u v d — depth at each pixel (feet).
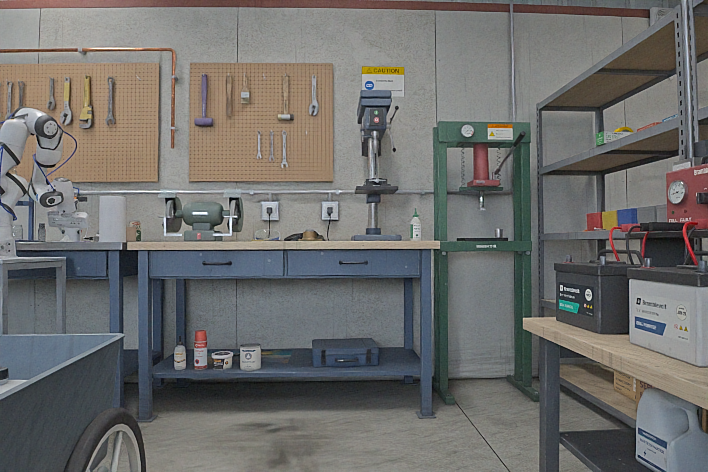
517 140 7.816
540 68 10.178
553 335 4.639
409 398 8.750
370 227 9.131
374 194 9.024
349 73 10.003
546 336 4.794
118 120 9.711
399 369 8.049
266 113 9.838
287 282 9.875
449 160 10.060
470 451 6.455
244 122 9.816
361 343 8.648
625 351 3.648
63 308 7.293
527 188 9.007
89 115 9.574
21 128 6.607
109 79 9.717
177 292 9.497
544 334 4.841
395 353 9.244
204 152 9.772
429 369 7.802
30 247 7.427
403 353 9.240
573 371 9.278
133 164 9.708
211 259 7.688
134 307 9.739
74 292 9.693
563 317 4.995
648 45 6.845
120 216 7.692
